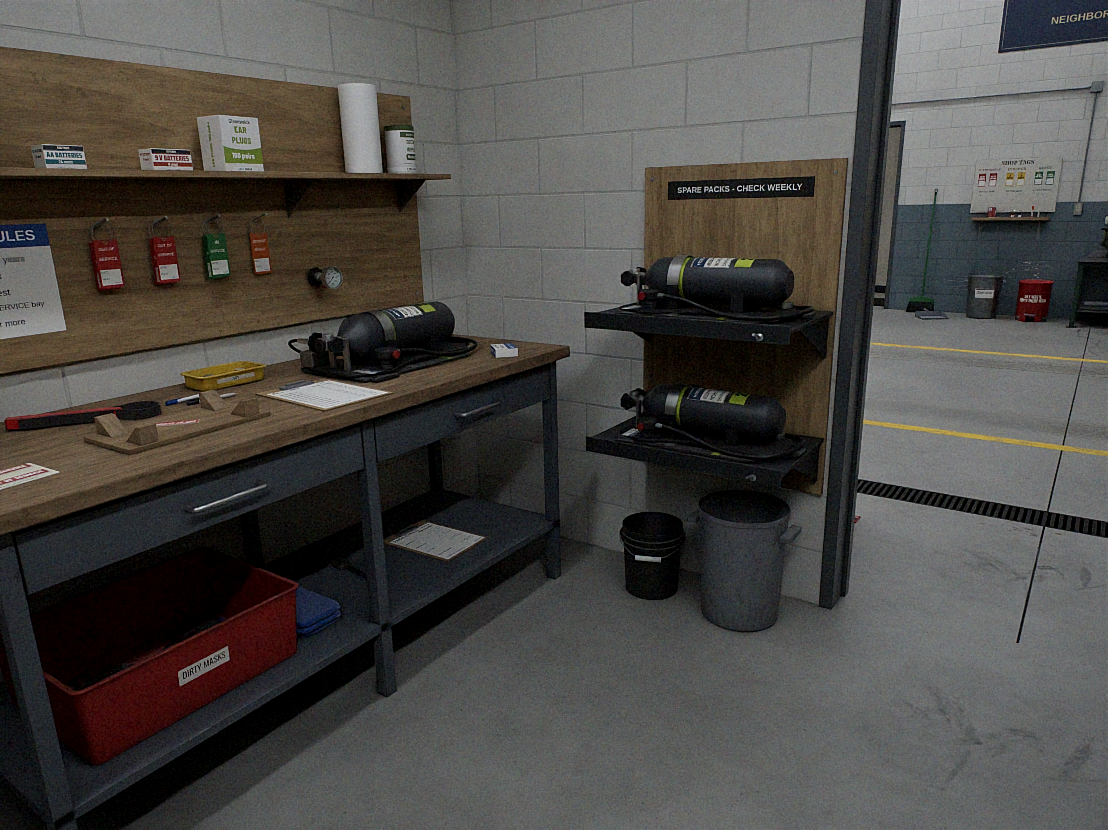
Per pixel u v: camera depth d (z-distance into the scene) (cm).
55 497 144.6
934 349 708.1
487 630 266.1
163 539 167.1
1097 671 235.7
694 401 252.1
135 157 213.6
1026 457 421.7
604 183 285.8
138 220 216.5
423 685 236.9
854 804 187.0
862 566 304.5
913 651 248.0
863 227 238.6
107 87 205.4
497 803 190.0
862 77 228.7
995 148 852.3
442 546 274.0
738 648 251.9
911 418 498.3
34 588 147.5
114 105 207.4
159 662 177.9
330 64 263.0
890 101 238.5
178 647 181.2
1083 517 344.3
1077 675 234.0
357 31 270.2
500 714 222.7
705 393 252.1
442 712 224.2
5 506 140.6
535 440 333.4
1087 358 655.6
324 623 222.5
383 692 231.8
